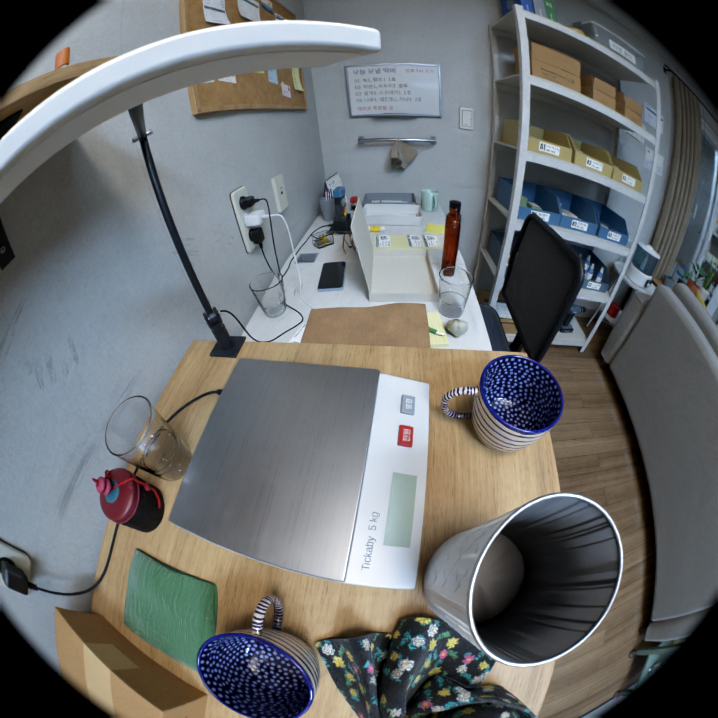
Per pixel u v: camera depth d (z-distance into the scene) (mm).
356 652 128
